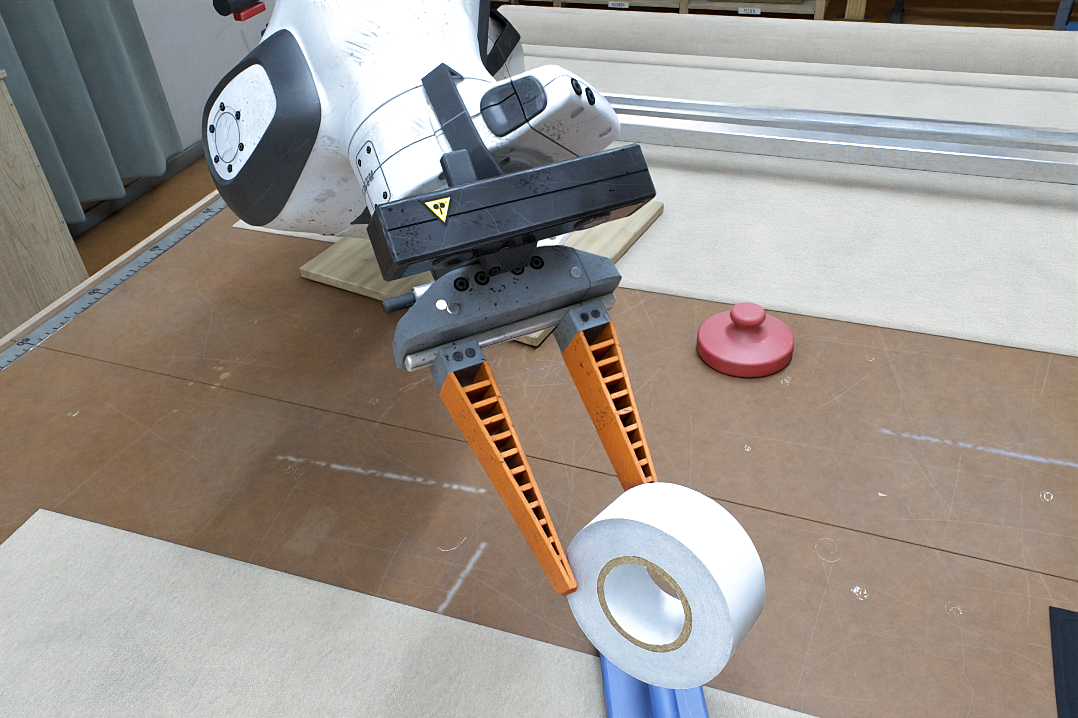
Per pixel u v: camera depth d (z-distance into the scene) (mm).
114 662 607
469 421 404
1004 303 885
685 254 995
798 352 842
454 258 368
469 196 365
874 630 596
